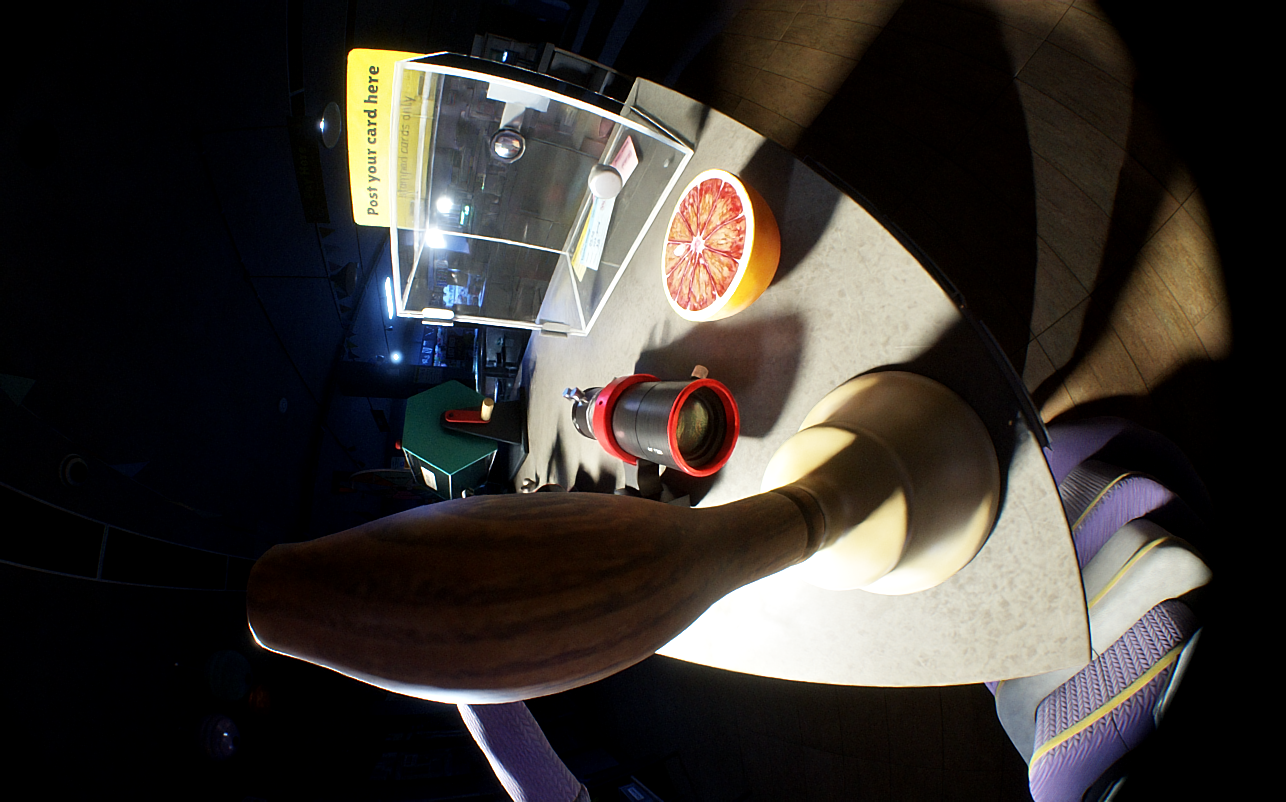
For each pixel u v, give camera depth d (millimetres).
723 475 159
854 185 647
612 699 1836
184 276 1041
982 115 233
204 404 1385
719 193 110
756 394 142
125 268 600
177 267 966
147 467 863
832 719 565
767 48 772
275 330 2278
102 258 449
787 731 685
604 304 306
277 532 2306
